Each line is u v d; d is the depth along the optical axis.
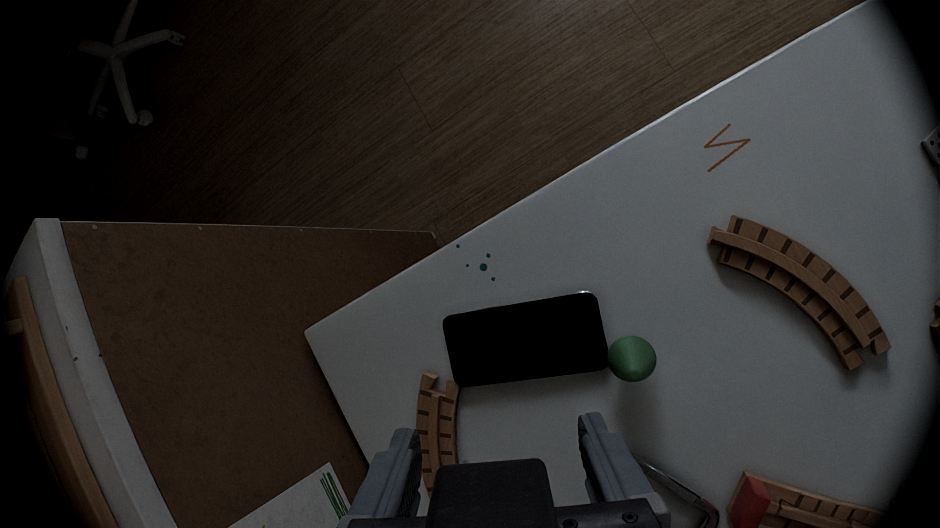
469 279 0.403
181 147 1.289
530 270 0.384
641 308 0.358
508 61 0.959
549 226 0.377
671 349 0.352
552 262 0.378
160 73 1.311
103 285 0.308
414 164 1.043
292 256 0.536
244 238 0.477
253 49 1.180
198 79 1.254
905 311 0.293
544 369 0.376
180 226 0.404
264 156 1.183
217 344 0.380
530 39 0.941
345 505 0.412
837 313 0.300
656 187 0.349
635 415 0.364
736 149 0.328
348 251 0.656
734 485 0.341
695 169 0.339
